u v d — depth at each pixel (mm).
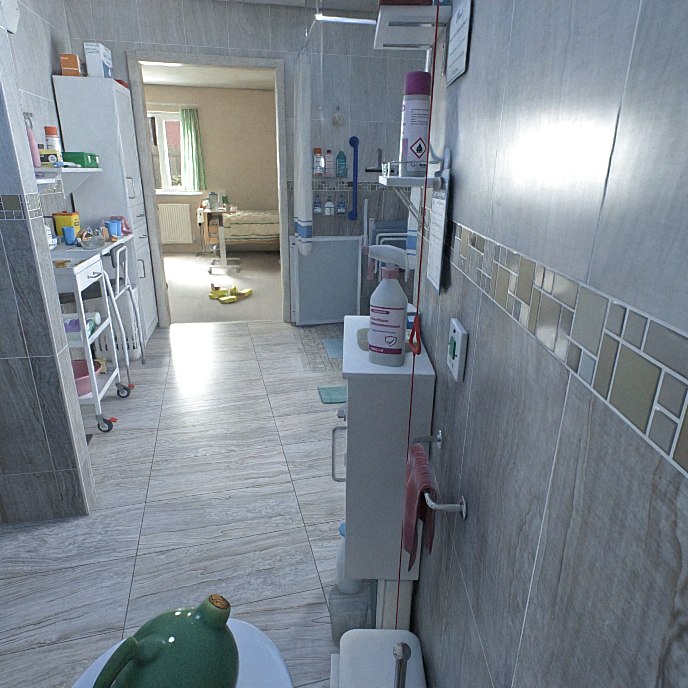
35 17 2829
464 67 807
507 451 579
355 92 3823
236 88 7237
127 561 1682
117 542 1766
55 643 1391
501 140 622
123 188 3271
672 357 289
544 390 474
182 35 3481
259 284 5741
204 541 1777
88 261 2393
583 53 407
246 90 7271
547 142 477
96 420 2611
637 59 330
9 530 1816
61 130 3136
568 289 426
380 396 1056
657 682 298
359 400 1059
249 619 1473
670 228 293
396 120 3952
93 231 3134
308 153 3476
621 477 340
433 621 1032
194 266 6726
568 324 425
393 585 1250
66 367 1755
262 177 7724
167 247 7793
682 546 278
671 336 290
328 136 3894
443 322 978
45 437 1764
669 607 288
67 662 1338
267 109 7410
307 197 3569
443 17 940
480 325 705
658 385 302
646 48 320
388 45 1143
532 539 498
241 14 3506
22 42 2641
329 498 2021
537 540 485
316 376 3212
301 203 3551
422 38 1090
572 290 419
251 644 862
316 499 2013
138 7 3378
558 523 438
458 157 868
